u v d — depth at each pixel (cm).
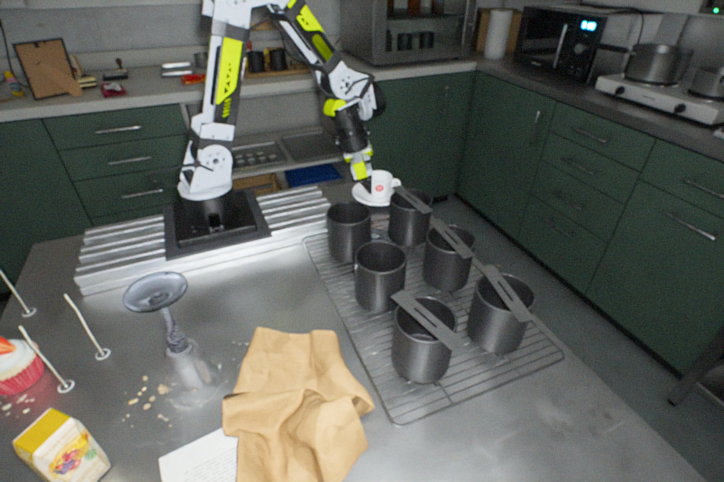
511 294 53.1
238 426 46.3
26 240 173.7
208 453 46.1
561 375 54.7
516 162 202.1
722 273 127.5
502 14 204.4
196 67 201.5
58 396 52.1
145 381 53.9
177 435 47.9
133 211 184.8
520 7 249.5
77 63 182.2
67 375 54.7
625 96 154.7
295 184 223.5
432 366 49.4
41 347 58.5
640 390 153.1
